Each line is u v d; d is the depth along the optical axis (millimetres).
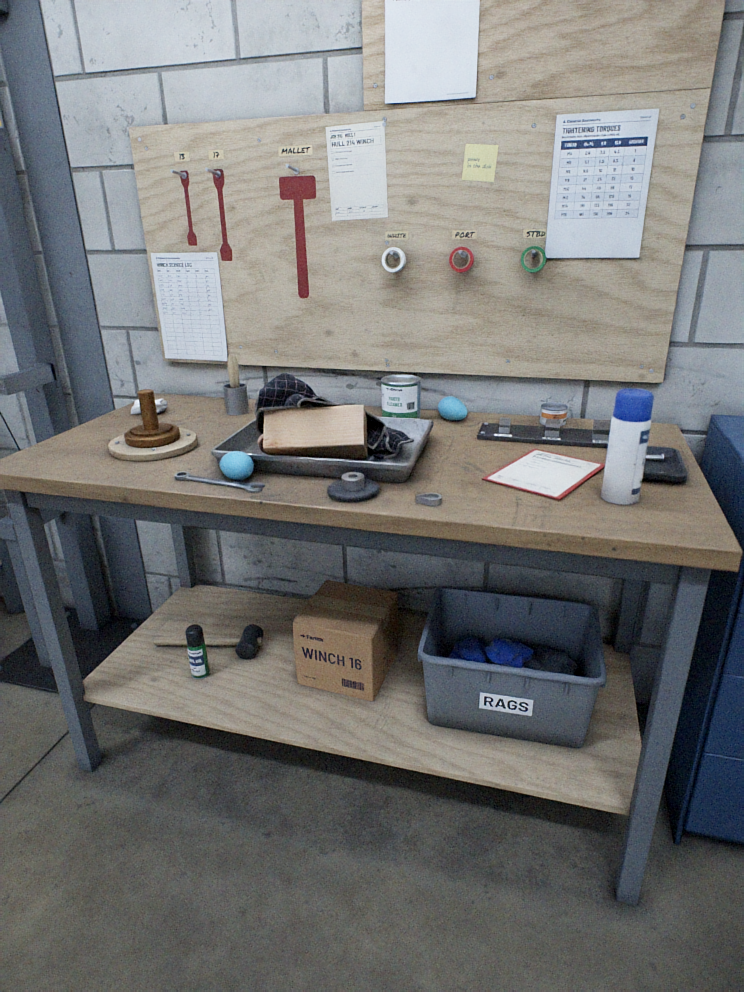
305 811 1619
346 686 1647
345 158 1559
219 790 1684
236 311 1794
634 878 1353
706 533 1043
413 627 1932
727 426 1462
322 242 1654
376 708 1616
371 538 1219
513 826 1568
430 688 1503
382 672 1686
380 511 1145
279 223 1666
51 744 1845
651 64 1325
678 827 1494
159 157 1686
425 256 1596
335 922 1362
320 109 1552
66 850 1531
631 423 1092
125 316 1923
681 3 1274
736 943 1307
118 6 1589
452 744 1501
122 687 1708
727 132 1353
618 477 1134
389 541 1211
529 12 1348
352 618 1636
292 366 1812
